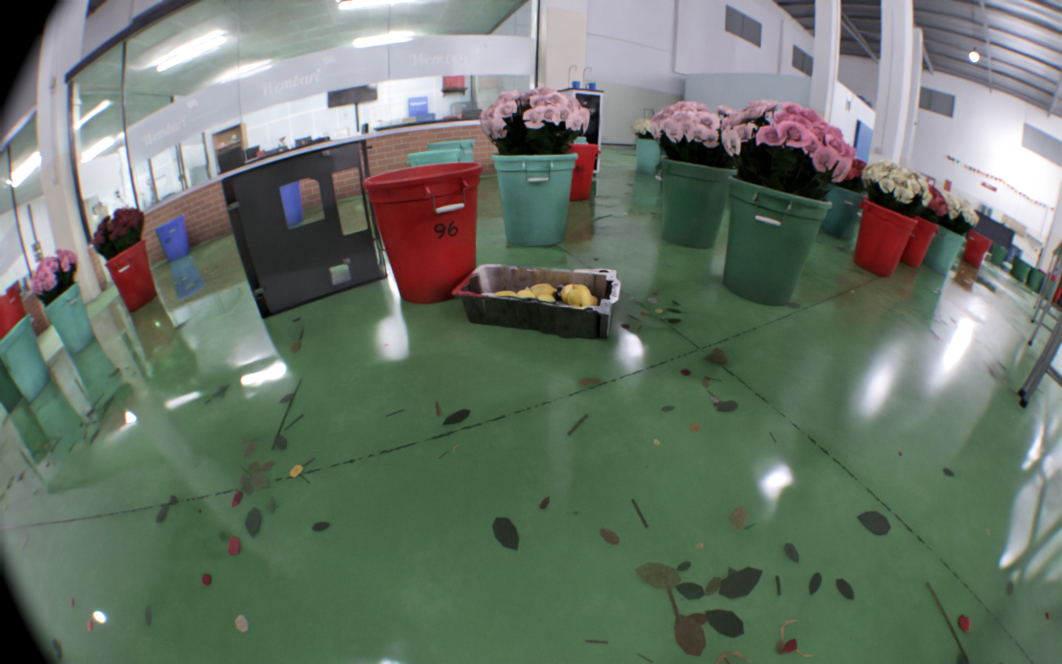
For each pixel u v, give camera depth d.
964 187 8.093
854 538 0.417
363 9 2.943
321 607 0.313
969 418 0.607
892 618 0.279
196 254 1.893
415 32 4.562
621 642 0.334
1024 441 0.476
